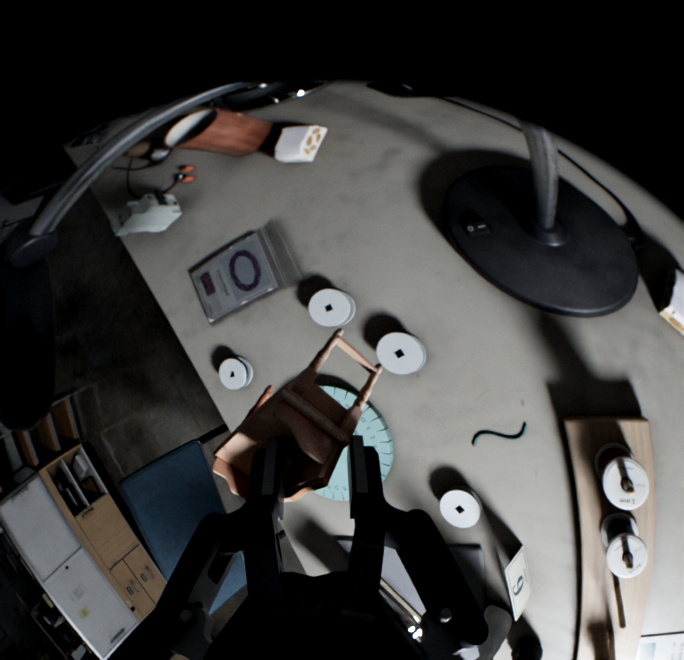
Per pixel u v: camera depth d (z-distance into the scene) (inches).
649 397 4.97
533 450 9.65
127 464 75.59
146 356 45.69
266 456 5.52
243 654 4.77
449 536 14.74
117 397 57.87
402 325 8.64
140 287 32.21
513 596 12.97
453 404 10.21
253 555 4.84
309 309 9.13
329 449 5.41
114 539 88.09
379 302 8.21
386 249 6.13
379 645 4.73
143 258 8.38
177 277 9.44
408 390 10.72
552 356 6.55
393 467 13.77
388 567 18.09
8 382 2.79
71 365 54.83
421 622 5.31
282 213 5.58
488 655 14.41
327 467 5.43
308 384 4.92
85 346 47.97
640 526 7.90
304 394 5.07
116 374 52.23
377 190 3.71
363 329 9.44
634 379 4.97
